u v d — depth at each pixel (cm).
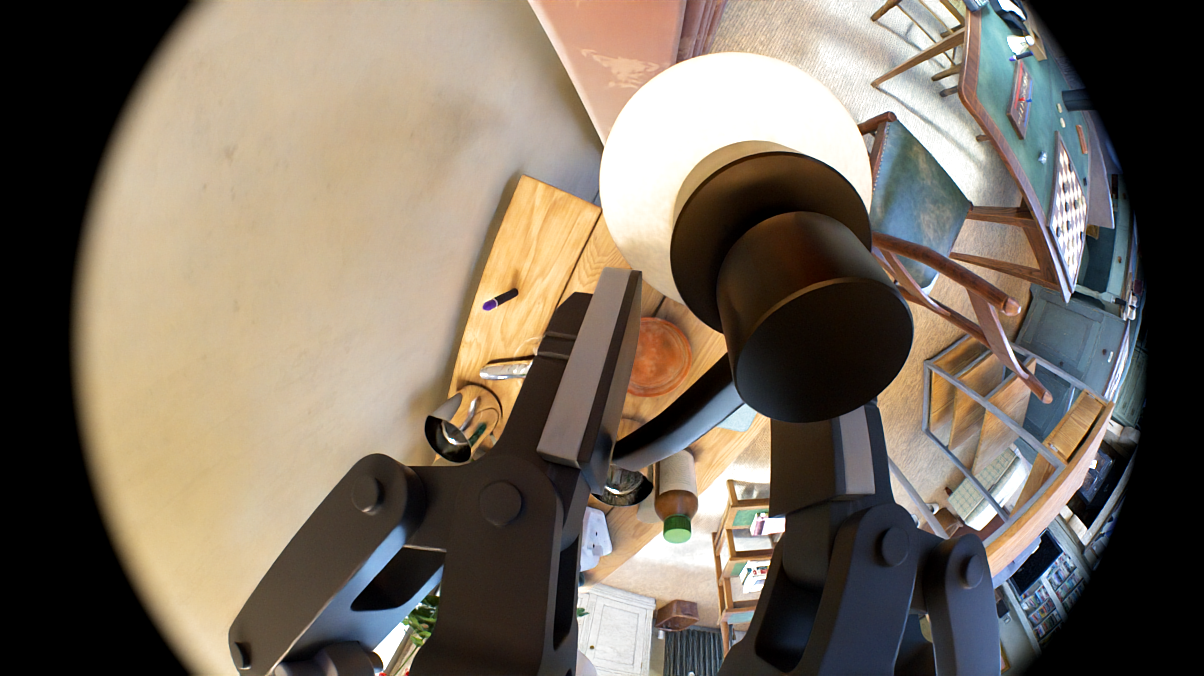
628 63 23.9
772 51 78.9
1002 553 28.5
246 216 9.3
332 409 24.7
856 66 72.4
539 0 14.6
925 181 50.5
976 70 18.3
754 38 78.1
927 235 55.6
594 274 41.7
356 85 11.7
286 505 18.9
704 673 160.1
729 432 47.0
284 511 18.5
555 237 40.7
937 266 33.2
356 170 16.3
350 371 26.1
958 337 100.6
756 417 45.5
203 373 8.8
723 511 153.2
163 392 5.5
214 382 9.8
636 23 16.8
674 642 186.4
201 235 6.6
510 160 37.1
